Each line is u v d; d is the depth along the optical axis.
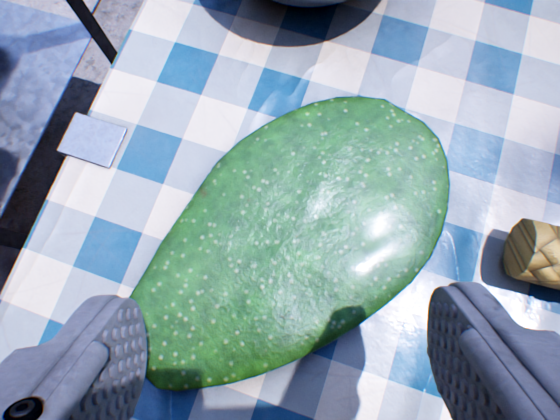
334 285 0.161
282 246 0.165
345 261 0.163
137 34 0.202
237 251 0.165
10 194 0.774
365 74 0.193
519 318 0.165
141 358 0.107
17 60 0.846
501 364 0.069
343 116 0.179
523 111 0.187
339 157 0.174
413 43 0.197
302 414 0.158
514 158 0.182
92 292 0.171
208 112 0.190
